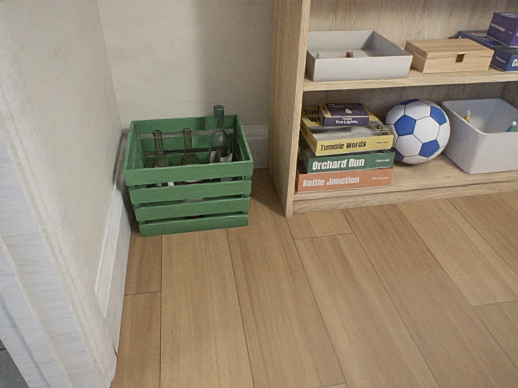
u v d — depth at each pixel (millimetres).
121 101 1285
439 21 1301
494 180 1360
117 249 992
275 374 859
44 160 553
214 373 857
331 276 1087
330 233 1227
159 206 1134
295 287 1053
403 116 1286
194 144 1354
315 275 1088
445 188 1361
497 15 1204
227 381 844
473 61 1124
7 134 481
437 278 1092
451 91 1465
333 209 1321
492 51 1118
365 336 940
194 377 849
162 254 1136
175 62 1246
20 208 533
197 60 1256
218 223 1214
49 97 651
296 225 1253
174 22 1179
